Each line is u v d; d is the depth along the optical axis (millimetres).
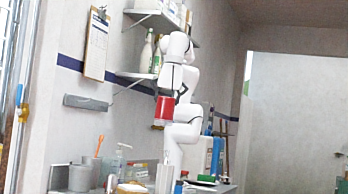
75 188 2205
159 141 3616
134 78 2776
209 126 4728
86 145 2487
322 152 7997
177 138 2640
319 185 7964
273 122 8220
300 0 5122
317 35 6166
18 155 2086
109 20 2564
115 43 2708
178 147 2652
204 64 4722
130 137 3055
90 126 2510
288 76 8229
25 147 2135
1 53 3950
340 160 7922
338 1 5004
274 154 8171
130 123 3033
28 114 2103
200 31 4459
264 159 8202
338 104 8005
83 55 2367
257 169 8214
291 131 8140
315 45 6161
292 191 8053
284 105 8203
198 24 4368
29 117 2143
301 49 6197
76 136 2376
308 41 6186
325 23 5931
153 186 2630
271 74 8297
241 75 6344
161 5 2826
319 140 8024
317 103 8082
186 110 2670
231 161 6278
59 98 2189
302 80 8170
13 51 4238
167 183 2296
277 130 8194
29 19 2185
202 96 4766
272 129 8214
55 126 2179
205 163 3743
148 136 3374
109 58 2652
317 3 5157
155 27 3058
